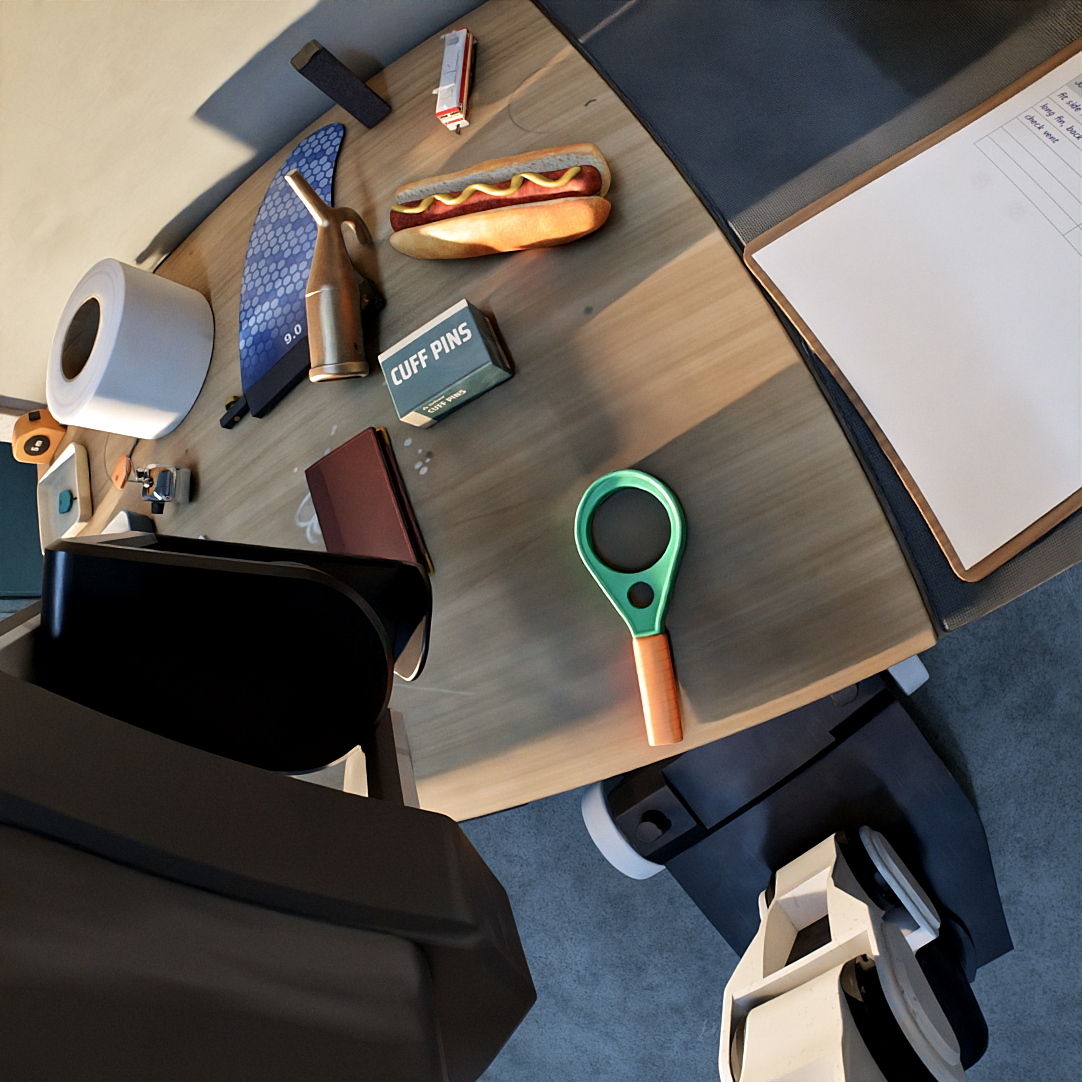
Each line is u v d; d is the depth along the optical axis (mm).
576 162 338
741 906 880
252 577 118
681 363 350
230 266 519
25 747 58
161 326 459
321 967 54
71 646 101
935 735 927
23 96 345
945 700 926
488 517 392
